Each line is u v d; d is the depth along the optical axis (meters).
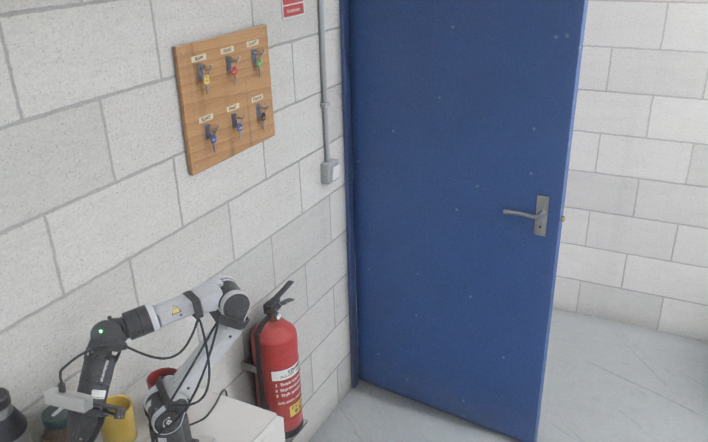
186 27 1.689
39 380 1.468
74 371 1.554
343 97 2.491
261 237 2.167
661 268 3.288
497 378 2.658
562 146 2.168
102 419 1.277
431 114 2.385
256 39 1.934
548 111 2.150
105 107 1.501
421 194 2.534
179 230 1.800
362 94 2.514
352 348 2.959
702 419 2.813
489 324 2.583
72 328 1.526
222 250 1.990
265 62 1.994
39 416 1.485
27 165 1.348
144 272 1.706
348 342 2.940
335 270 2.699
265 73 2.004
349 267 2.790
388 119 2.492
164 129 1.682
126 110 1.558
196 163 1.792
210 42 1.758
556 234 2.293
